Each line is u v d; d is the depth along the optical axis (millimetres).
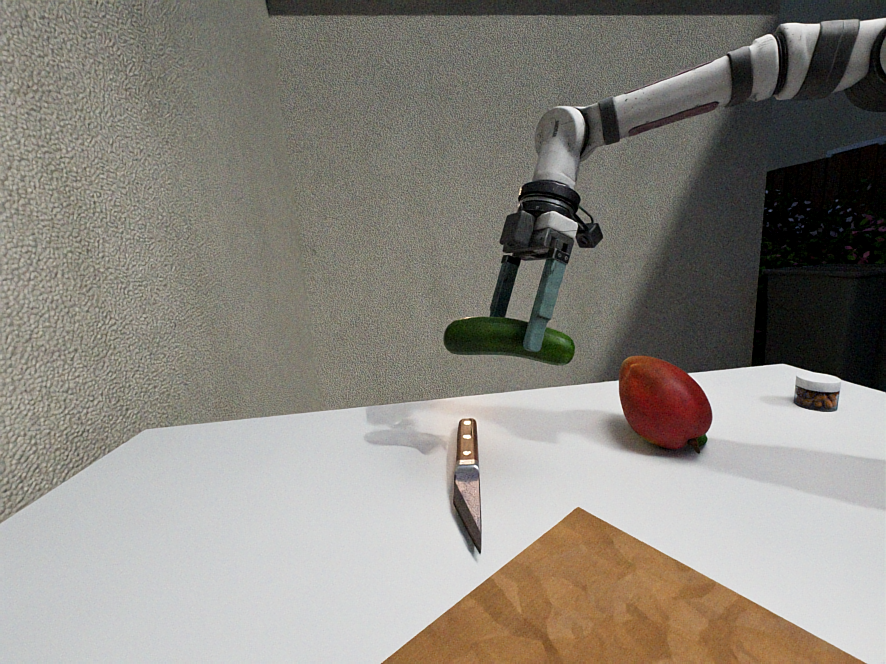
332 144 1978
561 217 397
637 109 384
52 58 640
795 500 382
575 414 612
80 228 666
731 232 2320
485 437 556
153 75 909
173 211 942
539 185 408
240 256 1302
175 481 493
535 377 2334
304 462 519
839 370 1974
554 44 2020
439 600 297
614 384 732
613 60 2068
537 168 429
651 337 2379
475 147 2063
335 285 2102
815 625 259
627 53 2071
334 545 363
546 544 345
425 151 2037
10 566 363
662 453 483
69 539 396
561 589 298
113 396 707
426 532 372
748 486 408
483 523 379
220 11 1309
